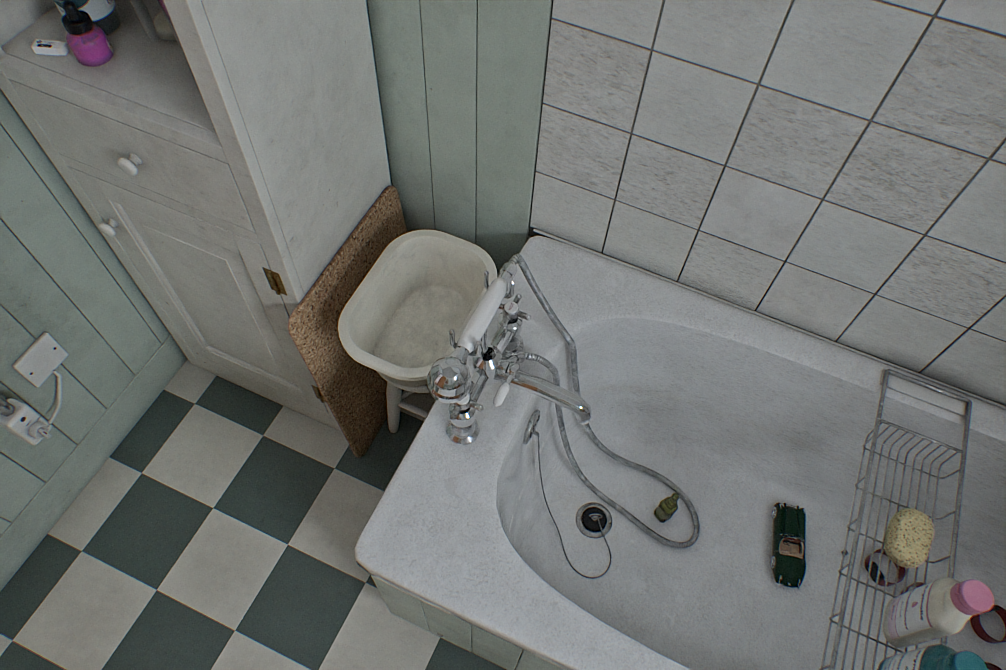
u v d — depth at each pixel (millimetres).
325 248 1277
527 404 1207
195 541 1598
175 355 1779
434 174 1387
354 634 1517
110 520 1612
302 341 1293
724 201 1147
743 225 1170
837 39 870
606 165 1190
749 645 1404
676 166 1130
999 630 1445
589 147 1174
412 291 1445
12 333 1304
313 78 1040
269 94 958
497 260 1528
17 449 1419
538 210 1352
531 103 1145
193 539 1600
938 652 926
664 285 1346
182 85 1025
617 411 1571
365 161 1293
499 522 1099
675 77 1005
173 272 1394
